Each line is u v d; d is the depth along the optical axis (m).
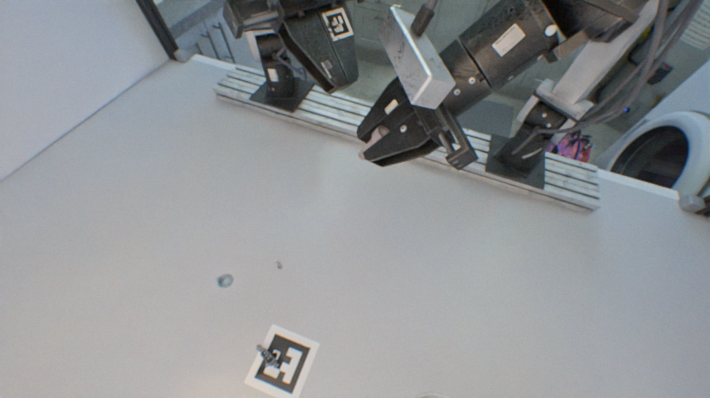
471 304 0.509
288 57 0.658
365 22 2.133
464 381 0.444
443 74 0.194
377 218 0.598
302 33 0.252
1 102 0.574
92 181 0.620
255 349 0.456
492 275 0.540
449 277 0.534
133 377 0.430
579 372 0.457
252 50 0.610
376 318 0.489
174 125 0.723
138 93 0.784
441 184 0.653
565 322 0.498
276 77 0.674
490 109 2.138
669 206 0.645
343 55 0.273
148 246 0.544
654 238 0.598
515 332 0.486
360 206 0.612
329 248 0.556
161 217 0.579
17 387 0.417
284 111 0.718
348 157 0.687
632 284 0.541
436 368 0.452
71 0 0.623
